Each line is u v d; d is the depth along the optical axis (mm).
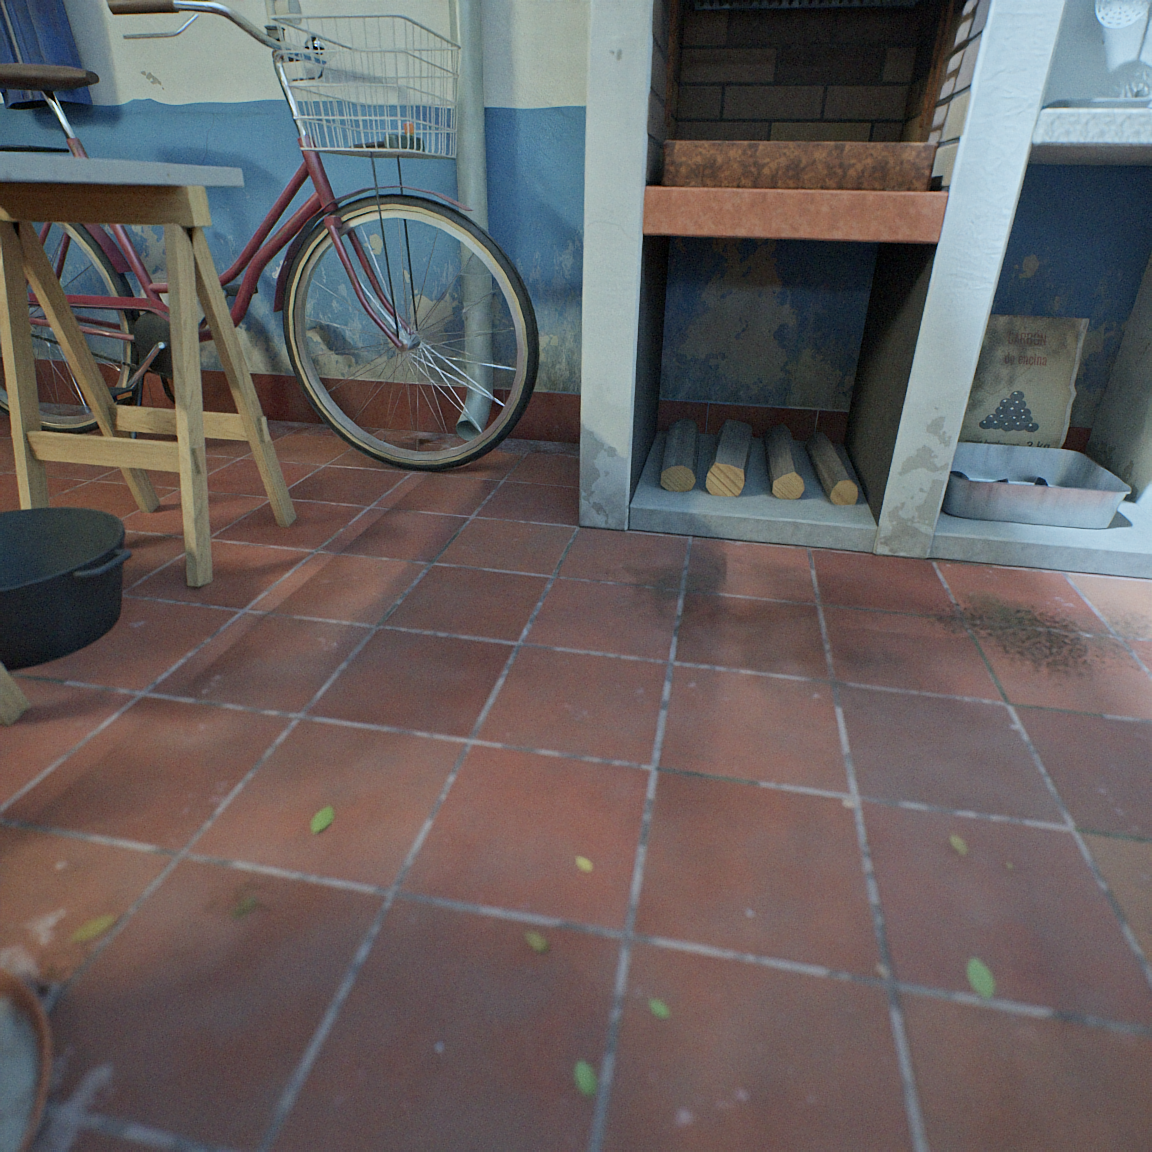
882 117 1692
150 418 1527
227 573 1427
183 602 1325
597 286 1428
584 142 1875
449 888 788
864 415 1804
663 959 720
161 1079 614
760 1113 600
